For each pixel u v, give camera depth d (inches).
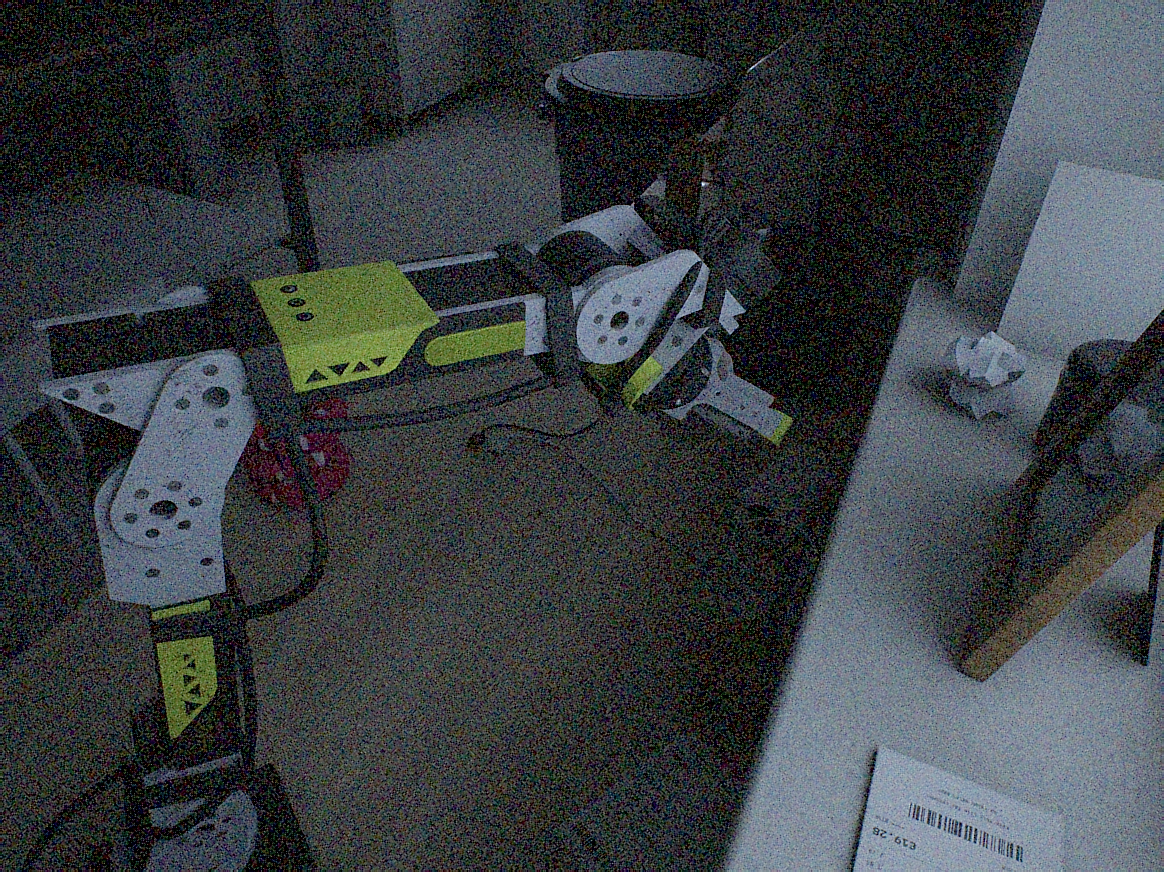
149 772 21.66
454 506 38.25
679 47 116.13
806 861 14.07
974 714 16.31
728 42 114.58
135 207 109.04
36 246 100.16
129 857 22.45
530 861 26.04
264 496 37.58
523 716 29.98
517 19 173.02
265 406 15.24
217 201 128.92
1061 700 16.58
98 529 15.47
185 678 18.30
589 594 34.40
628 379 19.86
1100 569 14.25
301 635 32.53
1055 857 14.08
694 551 36.36
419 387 45.33
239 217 107.18
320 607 33.61
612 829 26.83
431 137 156.74
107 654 31.65
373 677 31.12
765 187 57.00
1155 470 13.08
